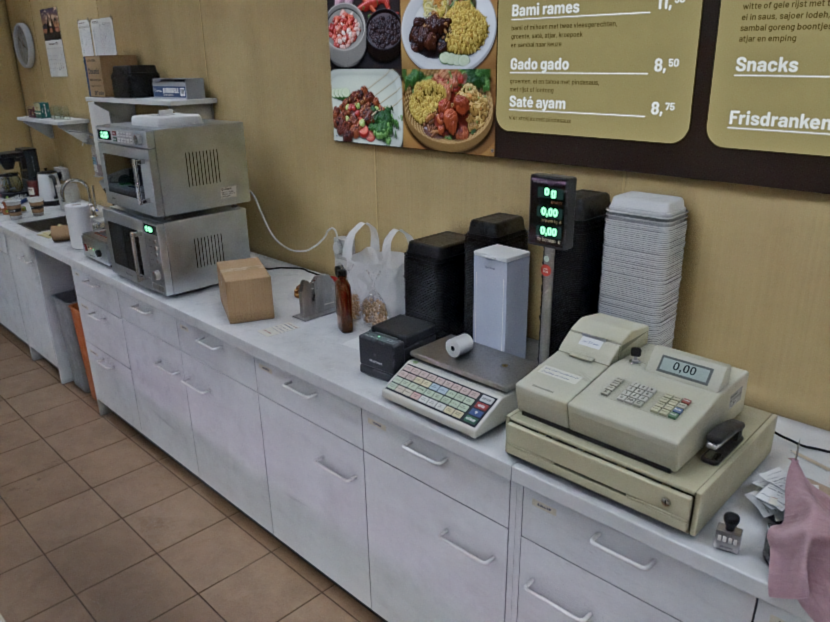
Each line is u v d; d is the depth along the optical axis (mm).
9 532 2790
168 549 2686
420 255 2231
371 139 2553
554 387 1526
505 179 2201
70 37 4256
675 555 1331
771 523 1367
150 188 2592
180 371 2813
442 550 1891
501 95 2093
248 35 2956
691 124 1722
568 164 2000
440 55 2223
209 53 3204
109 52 3921
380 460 1985
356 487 2112
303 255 3093
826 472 1529
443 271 2191
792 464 1340
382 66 2416
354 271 2542
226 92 3188
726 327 1819
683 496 1303
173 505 2955
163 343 2861
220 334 2424
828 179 1538
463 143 2253
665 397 1433
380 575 2149
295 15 2706
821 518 1193
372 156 2608
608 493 1425
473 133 2213
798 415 1744
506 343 1966
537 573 1651
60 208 4517
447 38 2185
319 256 3010
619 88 1824
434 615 2000
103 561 2622
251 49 2967
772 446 1636
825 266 1610
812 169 1556
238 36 3009
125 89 3435
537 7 1930
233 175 2805
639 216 1744
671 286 1789
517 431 1561
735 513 1274
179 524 2832
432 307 2243
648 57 1748
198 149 2669
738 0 1565
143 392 3173
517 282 1931
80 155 4625
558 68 1935
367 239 2754
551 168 2071
